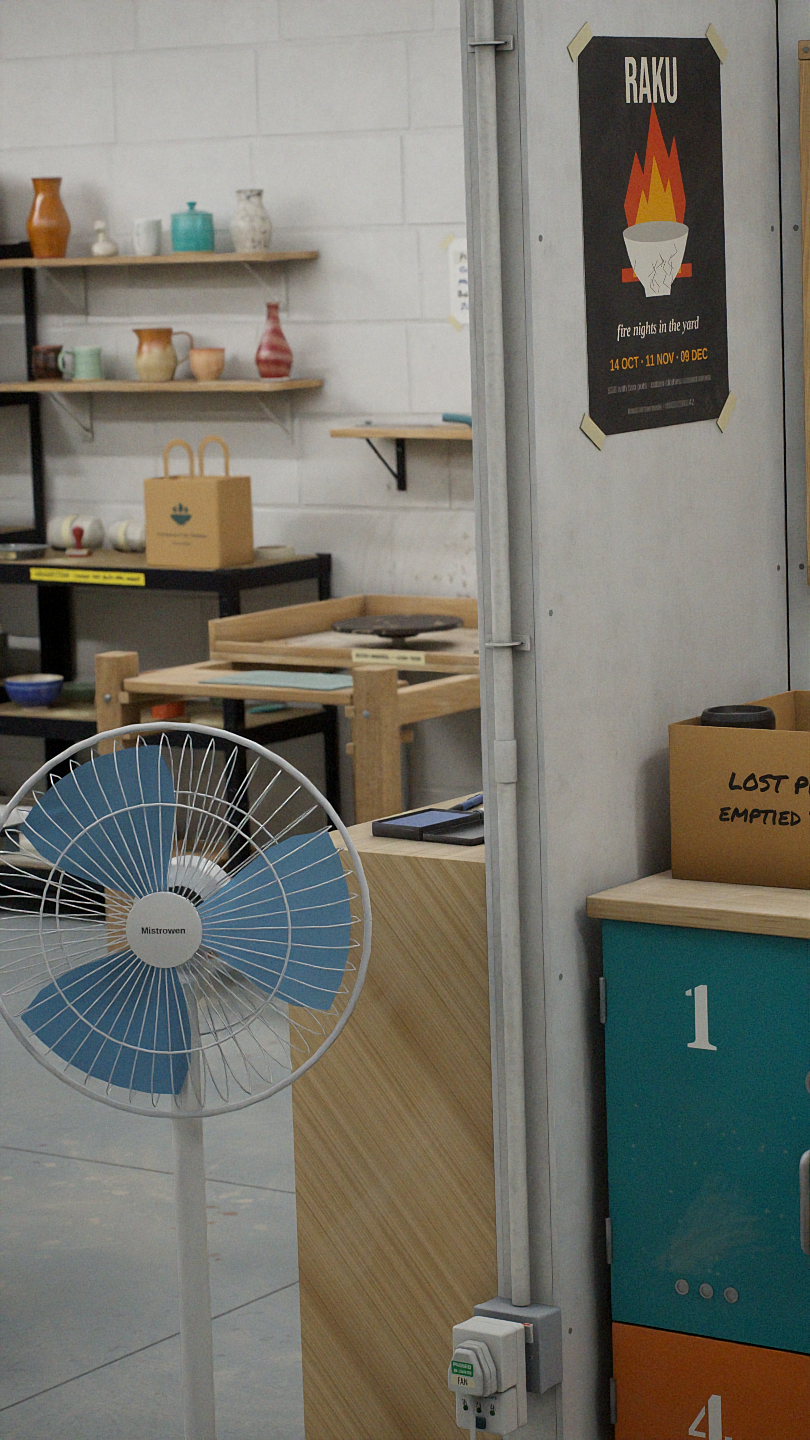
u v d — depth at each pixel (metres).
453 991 3.893
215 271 8.906
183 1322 3.817
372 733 7.510
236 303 8.881
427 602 8.611
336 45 8.607
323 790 8.931
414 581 8.684
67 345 9.209
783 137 4.116
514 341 3.733
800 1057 3.716
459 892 3.871
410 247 8.562
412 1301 3.981
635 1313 3.876
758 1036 3.741
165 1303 5.752
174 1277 5.894
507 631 3.765
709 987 3.768
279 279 8.796
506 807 3.788
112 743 7.921
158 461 9.093
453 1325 3.953
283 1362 5.434
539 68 3.702
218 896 3.679
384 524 8.713
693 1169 3.809
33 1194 6.432
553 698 3.788
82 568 8.736
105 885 3.692
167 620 9.140
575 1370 3.895
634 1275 3.870
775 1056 3.733
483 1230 3.912
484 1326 3.817
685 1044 3.794
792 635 4.195
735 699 4.105
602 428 3.836
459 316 8.507
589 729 3.850
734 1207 3.786
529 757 3.791
